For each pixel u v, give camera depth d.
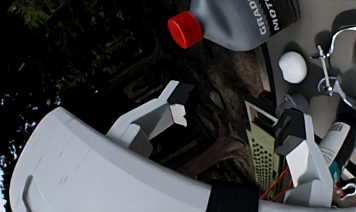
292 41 0.199
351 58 0.085
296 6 0.133
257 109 0.727
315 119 0.228
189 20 0.127
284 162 0.623
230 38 0.142
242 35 0.137
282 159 0.630
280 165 0.626
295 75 0.204
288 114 0.052
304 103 0.234
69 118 0.058
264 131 0.653
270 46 0.267
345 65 0.103
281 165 0.666
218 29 0.134
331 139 0.130
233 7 0.122
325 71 0.140
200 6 0.125
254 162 0.996
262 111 0.685
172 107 0.069
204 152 3.953
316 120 0.225
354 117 0.109
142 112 0.063
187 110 0.070
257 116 0.770
